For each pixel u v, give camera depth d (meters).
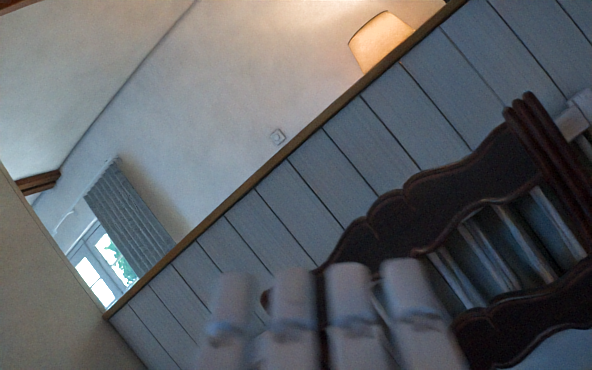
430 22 0.901
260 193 1.106
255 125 3.569
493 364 0.592
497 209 0.843
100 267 4.453
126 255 4.035
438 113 0.950
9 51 2.438
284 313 0.157
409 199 0.612
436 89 0.941
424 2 3.020
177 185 3.886
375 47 2.582
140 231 3.953
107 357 1.265
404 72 0.952
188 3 3.445
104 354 1.263
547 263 0.878
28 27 2.396
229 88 3.564
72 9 2.553
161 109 3.776
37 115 3.230
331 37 3.257
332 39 3.258
